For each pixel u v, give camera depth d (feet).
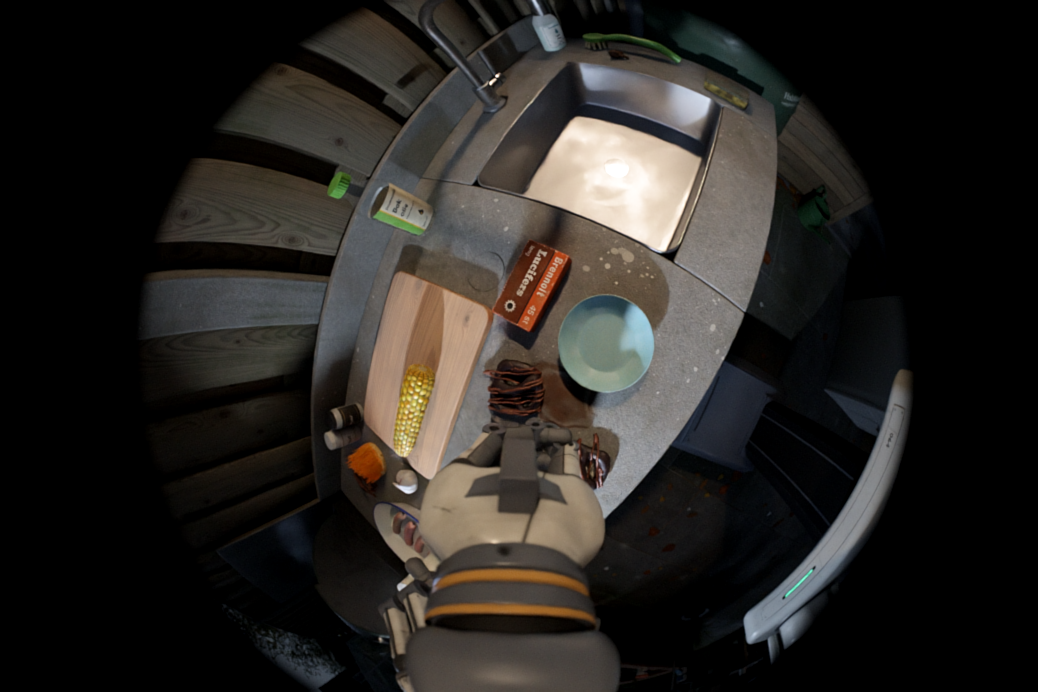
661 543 3.753
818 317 2.191
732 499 3.173
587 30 0.857
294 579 1.386
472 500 0.299
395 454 1.544
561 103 1.100
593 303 0.961
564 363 1.009
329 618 2.994
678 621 3.541
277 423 1.285
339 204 1.046
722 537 3.226
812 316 2.269
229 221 0.423
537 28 0.510
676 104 0.763
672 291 0.882
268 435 1.209
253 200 0.502
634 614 4.059
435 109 0.899
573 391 1.075
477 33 0.568
